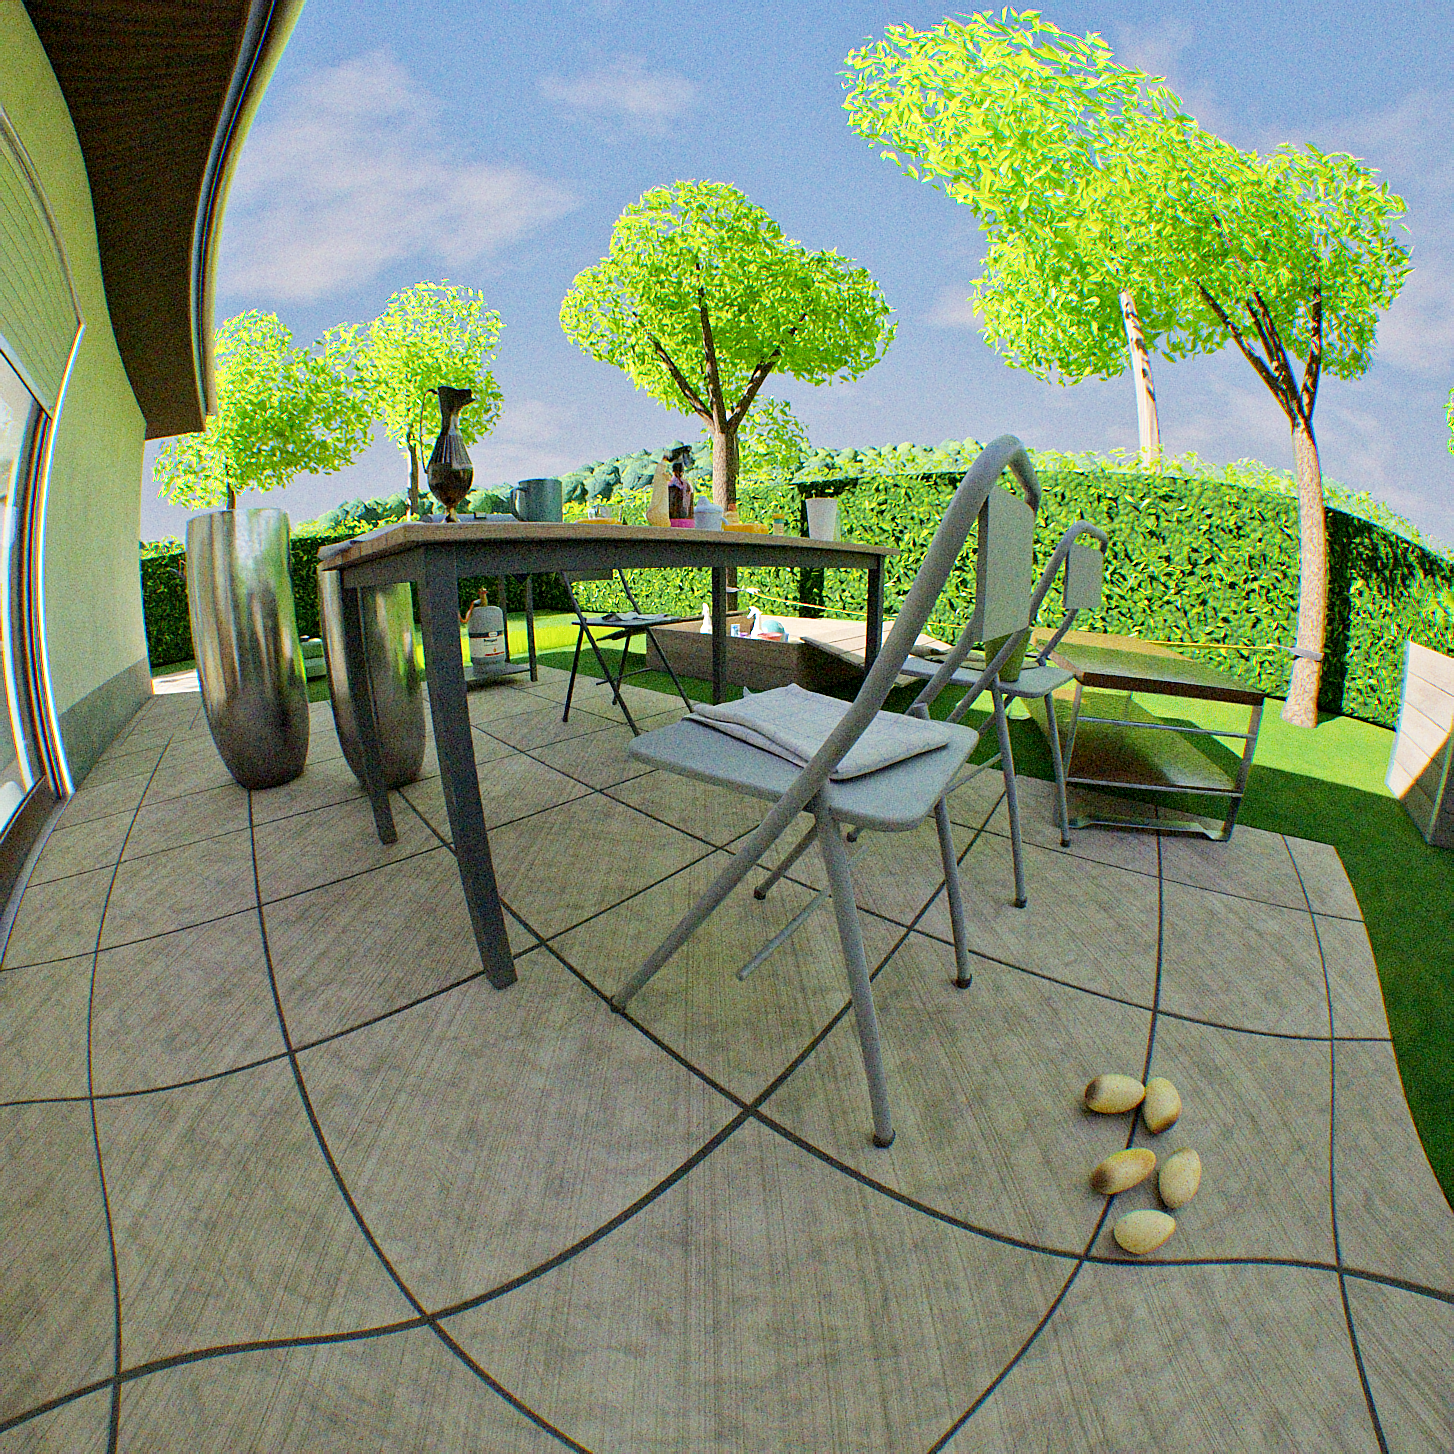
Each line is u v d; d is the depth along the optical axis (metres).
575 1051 0.673
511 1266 0.332
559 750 1.975
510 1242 0.365
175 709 2.618
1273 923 0.645
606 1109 0.575
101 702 1.776
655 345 4.574
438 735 0.682
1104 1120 0.433
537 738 2.115
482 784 1.648
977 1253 0.312
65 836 0.899
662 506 1.095
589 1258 0.360
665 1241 0.390
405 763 1.564
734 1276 0.342
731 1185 0.465
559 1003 0.768
